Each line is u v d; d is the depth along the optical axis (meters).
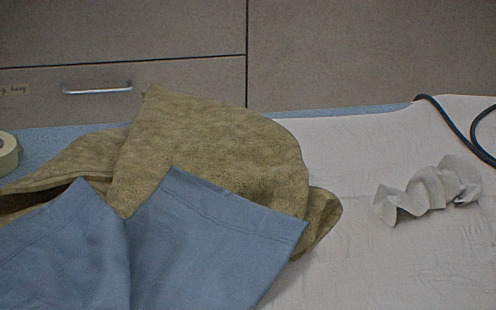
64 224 0.937
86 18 2.367
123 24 2.387
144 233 0.923
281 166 0.984
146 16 2.387
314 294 0.919
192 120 1.035
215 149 0.986
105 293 0.848
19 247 0.927
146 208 0.928
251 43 2.458
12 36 2.360
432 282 0.935
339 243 0.978
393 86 2.570
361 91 2.562
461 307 0.903
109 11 2.368
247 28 2.447
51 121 2.471
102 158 1.004
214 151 0.985
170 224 0.934
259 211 0.946
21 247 0.927
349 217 1.011
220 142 0.993
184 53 2.443
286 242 0.921
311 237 0.957
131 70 2.442
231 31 2.436
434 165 1.087
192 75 2.472
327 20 2.461
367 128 1.141
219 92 2.504
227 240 0.933
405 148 1.112
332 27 2.471
